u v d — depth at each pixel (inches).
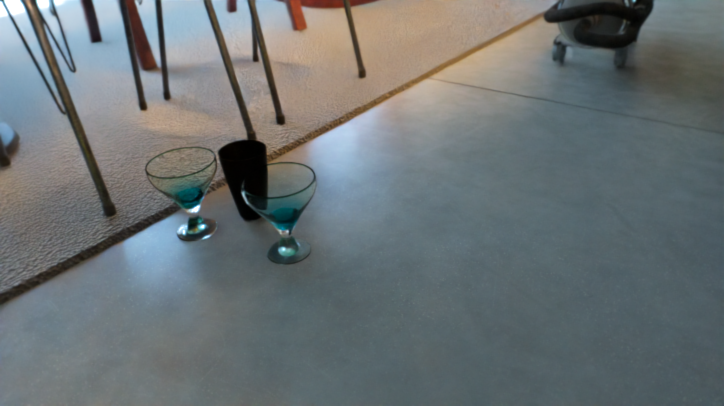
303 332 32.82
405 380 29.32
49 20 111.80
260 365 30.84
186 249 40.88
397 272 37.05
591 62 70.65
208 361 31.34
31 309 36.18
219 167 50.91
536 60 72.69
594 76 66.28
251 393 29.23
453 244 39.33
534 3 97.91
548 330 31.73
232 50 84.26
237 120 60.30
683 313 32.20
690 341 30.38
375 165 50.33
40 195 48.48
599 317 32.35
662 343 30.38
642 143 50.73
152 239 42.30
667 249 37.34
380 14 98.14
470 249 38.70
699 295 33.39
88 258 40.69
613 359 29.65
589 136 52.63
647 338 30.75
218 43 51.22
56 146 57.39
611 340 30.79
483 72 69.98
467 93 64.14
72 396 29.81
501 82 66.52
